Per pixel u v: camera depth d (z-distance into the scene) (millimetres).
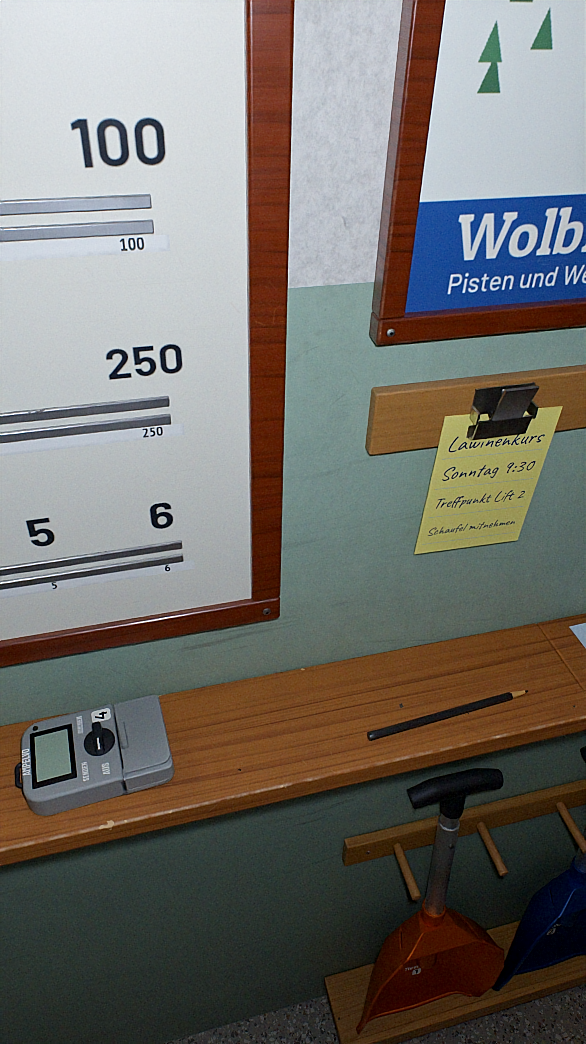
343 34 378
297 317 470
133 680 646
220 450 494
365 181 428
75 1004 1043
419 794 870
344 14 373
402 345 504
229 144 378
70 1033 1104
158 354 440
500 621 734
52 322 411
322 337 484
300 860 946
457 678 687
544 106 417
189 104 362
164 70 350
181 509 517
